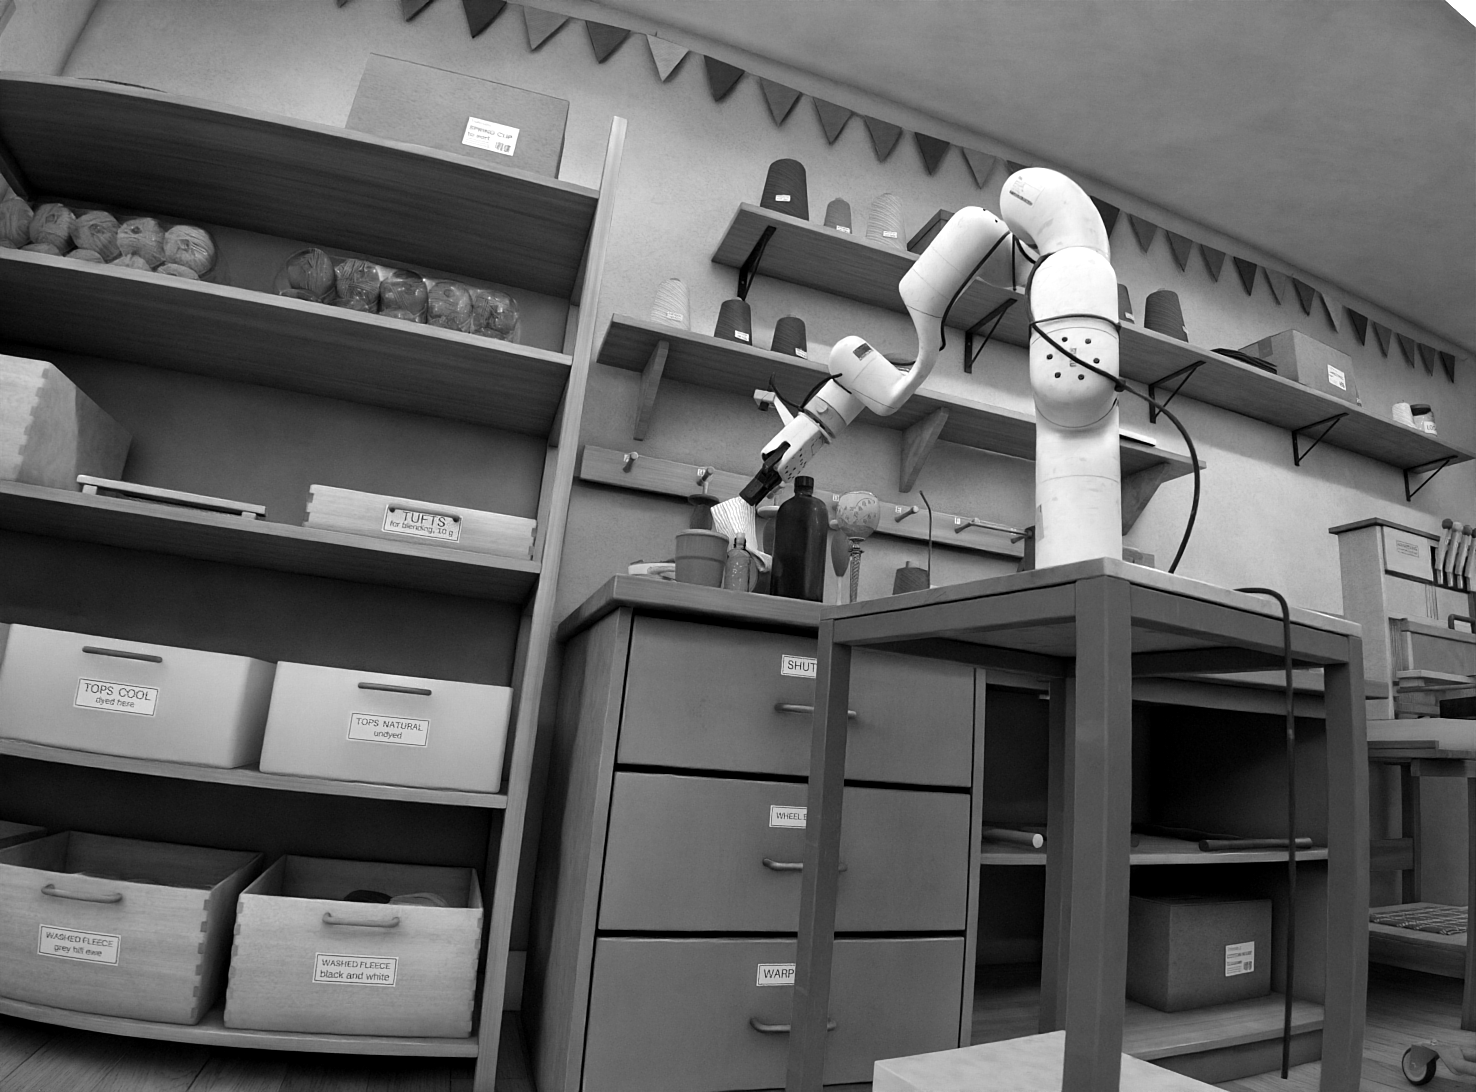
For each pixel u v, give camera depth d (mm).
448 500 1707
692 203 2081
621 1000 1047
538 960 1395
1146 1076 823
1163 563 2388
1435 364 3178
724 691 1177
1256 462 2623
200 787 1446
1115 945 575
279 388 1628
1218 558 2473
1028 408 2324
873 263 2012
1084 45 2095
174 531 1257
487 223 1607
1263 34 1958
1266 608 735
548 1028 1189
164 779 1427
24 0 1336
